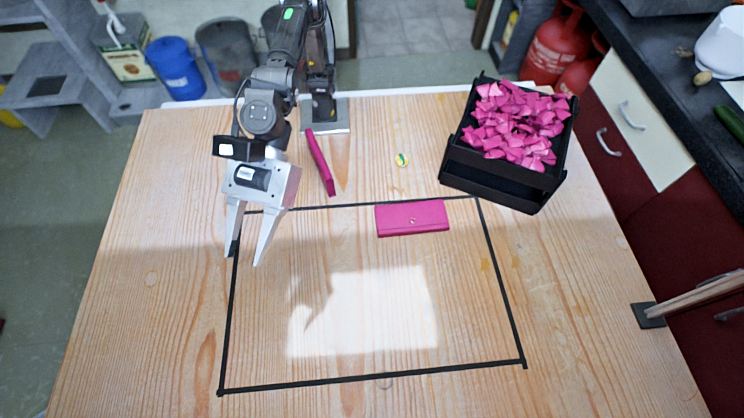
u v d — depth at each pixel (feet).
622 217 4.677
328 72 3.279
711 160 3.388
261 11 7.125
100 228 6.064
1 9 5.641
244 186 2.025
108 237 3.142
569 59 6.428
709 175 3.422
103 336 2.715
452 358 2.631
